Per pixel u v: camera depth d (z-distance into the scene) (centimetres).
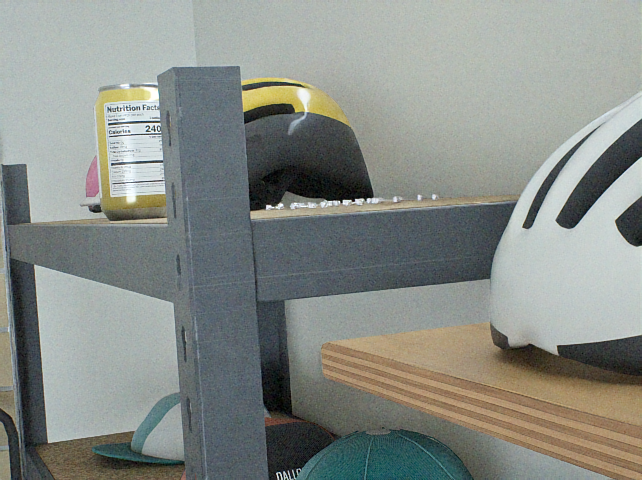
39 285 184.7
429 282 60.5
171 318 193.5
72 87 186.4
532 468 99.7
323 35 138.4
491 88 101.3
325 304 144.9
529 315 38.6
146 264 65.2
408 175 118.8
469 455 110.8
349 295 137.0
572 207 38.8
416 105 115.8
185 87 54.8
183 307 56.3
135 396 191.2
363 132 129.1
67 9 185.9
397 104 120.0
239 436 56.1
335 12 134.2
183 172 54.8
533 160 95.6
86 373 187.9
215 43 182.8
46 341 185.3
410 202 84.4
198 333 55.2
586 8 86.8
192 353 55.3
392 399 44.0
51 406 185.7
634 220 36.8
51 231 103.1
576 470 93.1
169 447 129.7
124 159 90.0
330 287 58.2
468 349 45.6
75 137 186.7
